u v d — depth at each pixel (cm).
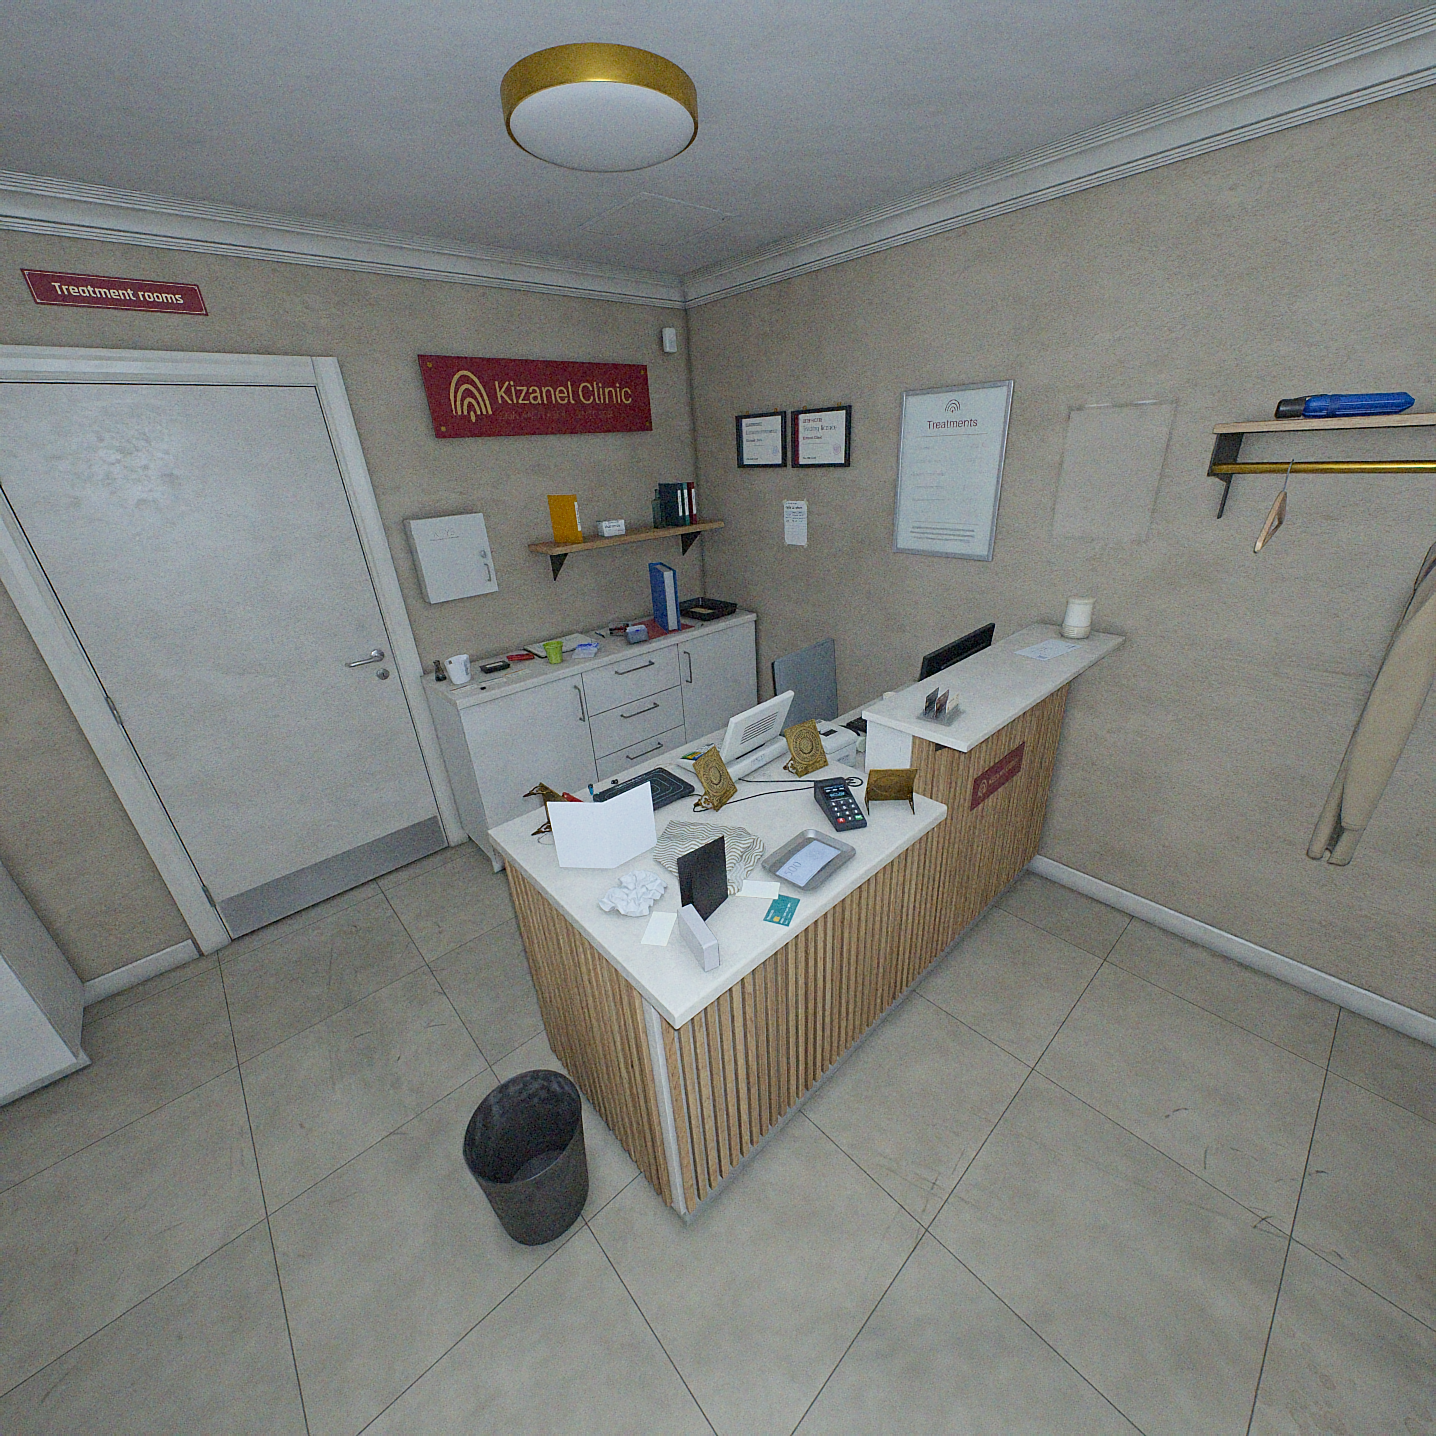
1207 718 202.8
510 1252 149.5
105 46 117.8
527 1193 138.8
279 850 255.9
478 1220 156.1
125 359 188.9
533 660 285.8
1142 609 206.7
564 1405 125.0
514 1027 208.3
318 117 145.8
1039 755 229.7
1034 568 228.2
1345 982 197.2
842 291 249.4
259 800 246.1
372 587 252.7
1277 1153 160.8
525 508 286.9
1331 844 156.9
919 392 238.3
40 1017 186.0
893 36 127.9
